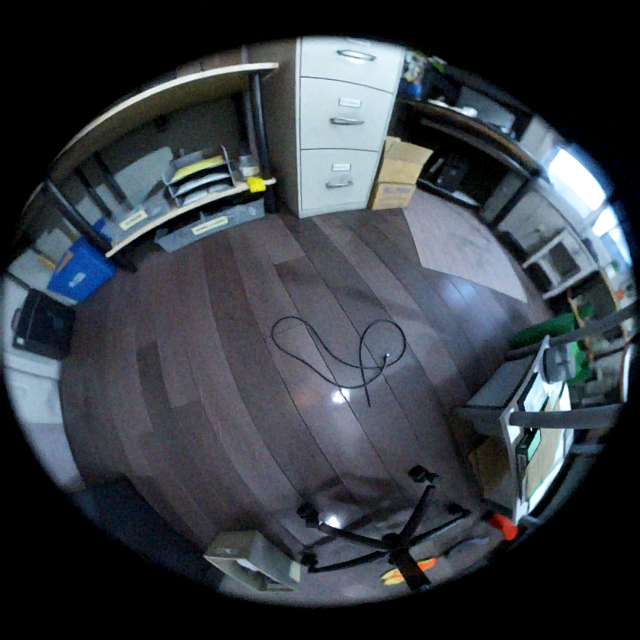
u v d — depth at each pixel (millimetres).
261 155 420
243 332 493
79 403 293
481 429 351
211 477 308
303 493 313
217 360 456
